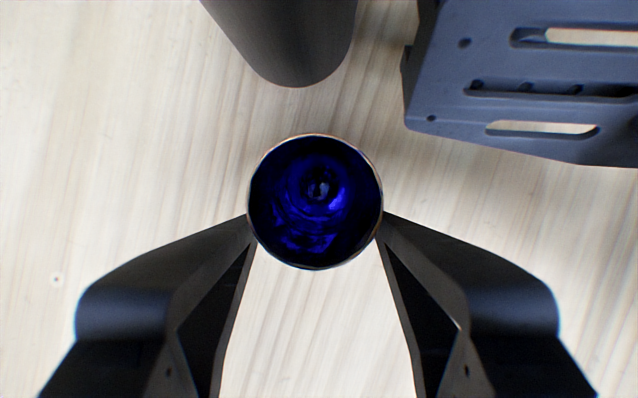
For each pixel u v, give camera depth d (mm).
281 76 204
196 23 249
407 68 97
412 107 93
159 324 69
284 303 270
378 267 265
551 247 261
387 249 127
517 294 71
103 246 268
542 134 102
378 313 269
